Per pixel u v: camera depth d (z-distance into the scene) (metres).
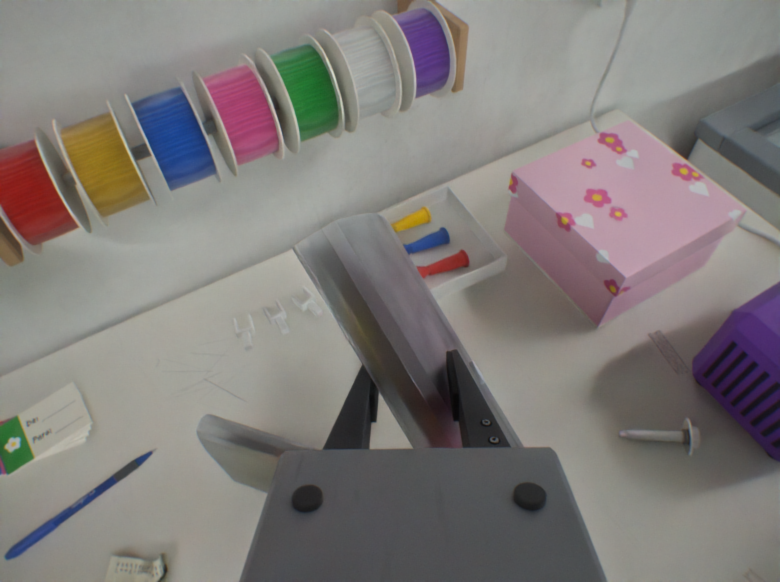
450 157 0.694
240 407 0.530
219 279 0.641
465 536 0.095
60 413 0.522
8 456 0.498
